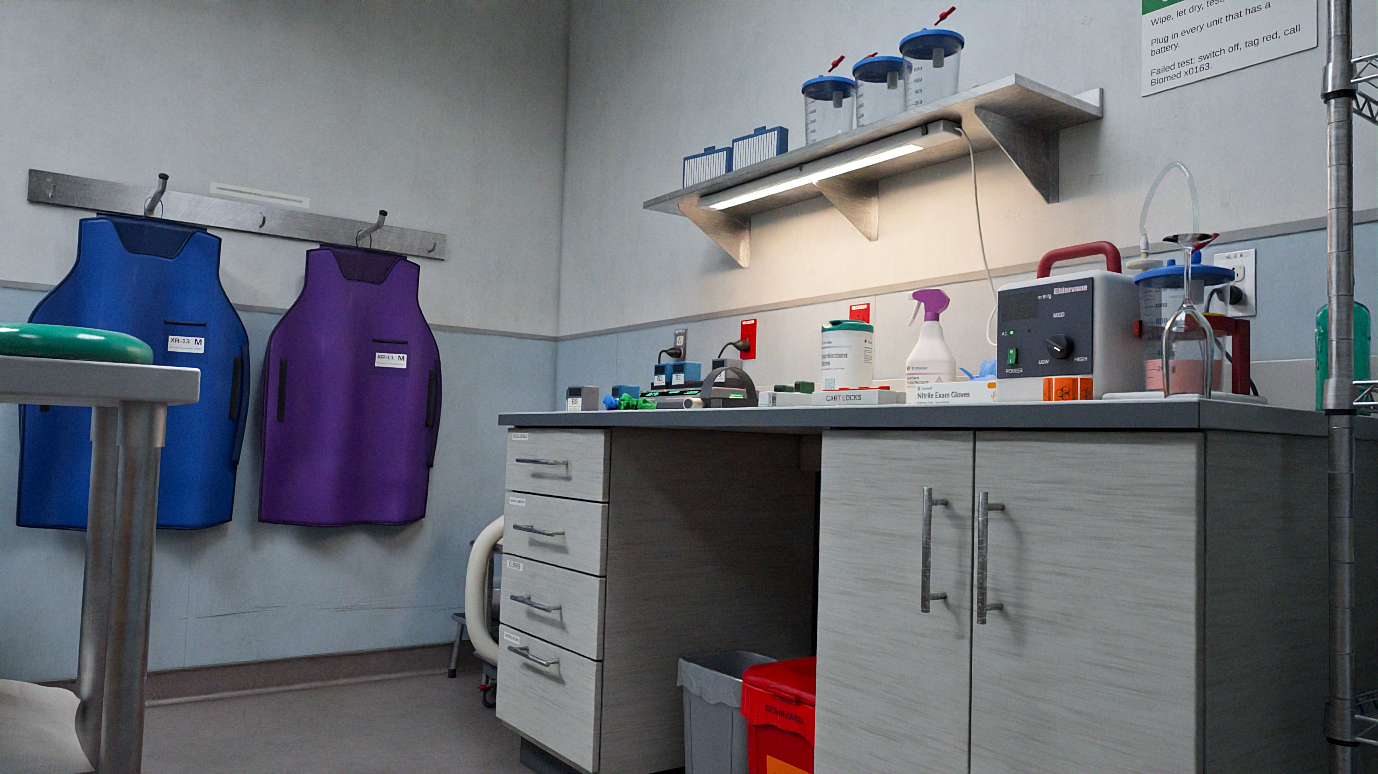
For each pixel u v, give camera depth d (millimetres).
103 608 1388
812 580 2439
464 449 3498
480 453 3533
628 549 2126
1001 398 1621
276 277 3141
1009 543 1246
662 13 3245
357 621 3261
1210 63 1727
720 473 2279
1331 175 1122
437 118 3472
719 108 2947
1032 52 2039
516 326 3631
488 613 3026
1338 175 1115
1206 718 1052
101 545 1388
